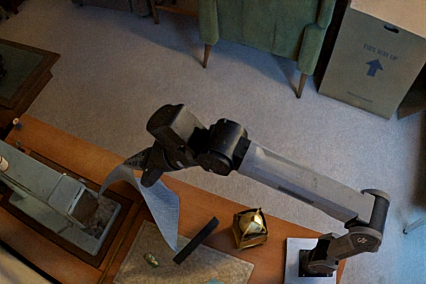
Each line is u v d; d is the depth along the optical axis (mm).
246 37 1979
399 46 1522
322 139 1944
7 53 1360
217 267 866
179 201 972
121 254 890
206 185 1815
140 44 2398
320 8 1566
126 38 2442
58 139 1091
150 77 2222
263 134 1971
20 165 747
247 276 850
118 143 1963
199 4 1828
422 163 1833
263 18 1764
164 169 606
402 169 1819
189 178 1838
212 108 2076
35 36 2546
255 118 2031
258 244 899
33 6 2812
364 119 2013
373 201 485
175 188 993
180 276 854
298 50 1897
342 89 1991
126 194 984
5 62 1327
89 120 2056
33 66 1296
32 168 742
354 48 1689
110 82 2214
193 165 570
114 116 2065
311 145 1925
